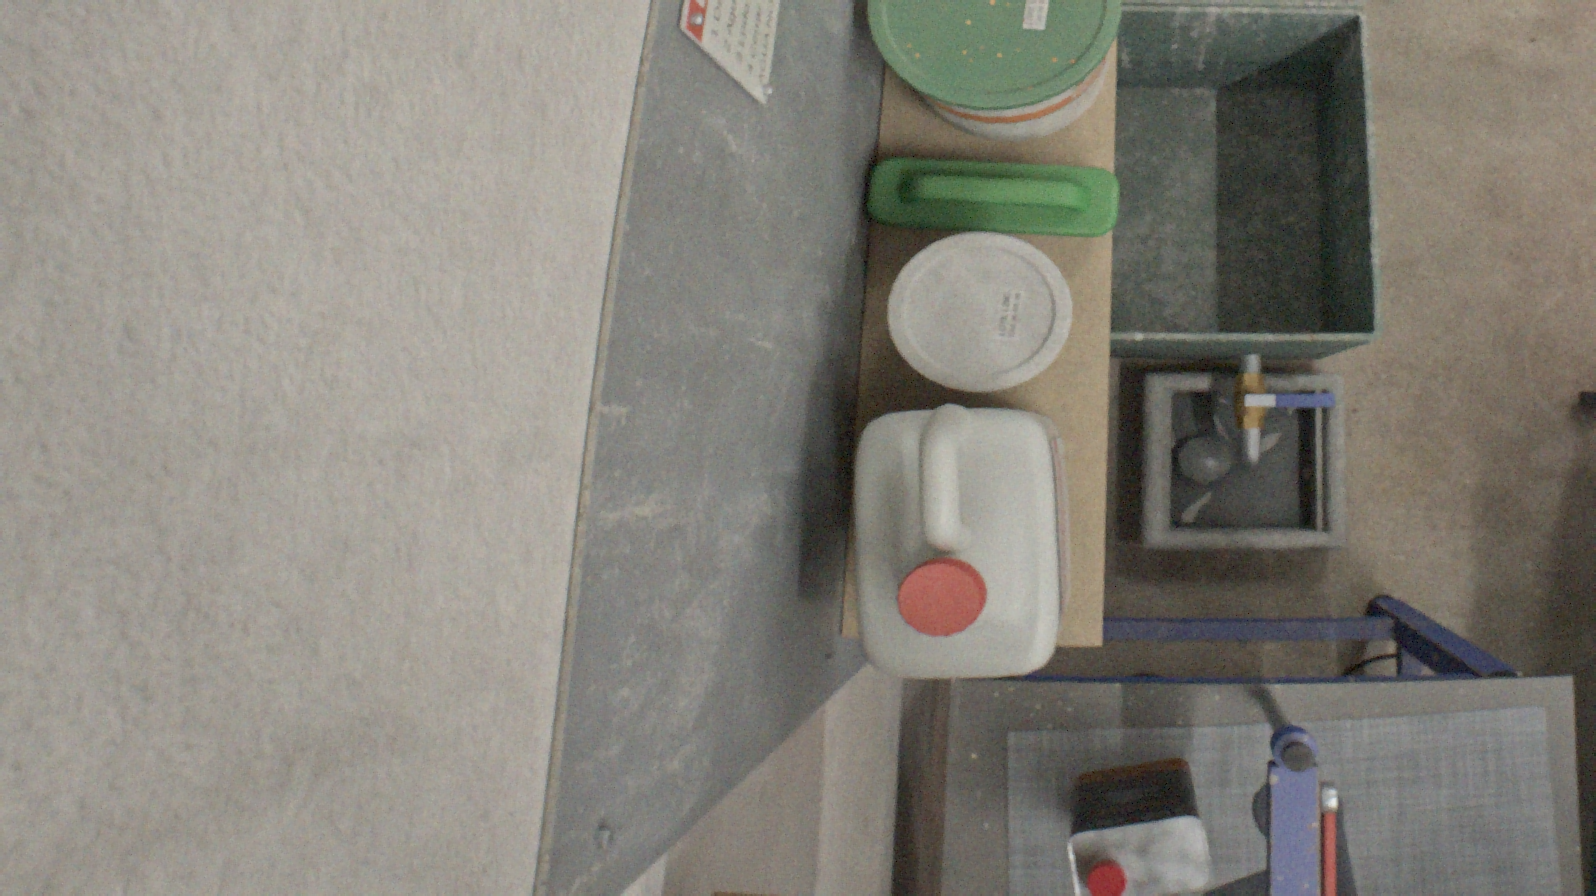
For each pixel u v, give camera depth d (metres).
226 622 0.272
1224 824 1.073
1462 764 1.092
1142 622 1.633
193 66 0.270
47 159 0.227
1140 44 1.828
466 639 0.383
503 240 0.425
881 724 1.099
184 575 0.259
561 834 0.431
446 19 0.387
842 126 0.949
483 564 0.398
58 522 0.226
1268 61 1.901
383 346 0.347
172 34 0.263
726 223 0.666
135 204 0.250
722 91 0.660
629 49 0.543
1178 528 1.848
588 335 0.496
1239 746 1.103
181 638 0.257
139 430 0.249
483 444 0.404
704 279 0.629
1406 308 2.004
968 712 1.119
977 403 0.991
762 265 0.734
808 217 0.846
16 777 0.216
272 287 0.297
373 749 0.327
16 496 0.217
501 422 0.418
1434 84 2.163
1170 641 1.795
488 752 0.391
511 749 0.407
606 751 0.477
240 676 0.275
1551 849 1.058
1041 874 1.055
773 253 0.758
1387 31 2.204
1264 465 1.891
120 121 0.247
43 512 0.223
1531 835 1.063
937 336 0.881
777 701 0.737
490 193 0.416
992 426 0.778
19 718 0.216
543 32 0.458
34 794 0.220
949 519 0.695
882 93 1.106
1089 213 1.010
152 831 0.247
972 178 0.996
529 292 0.444
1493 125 2.131
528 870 0.414
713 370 0.640
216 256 0.276
